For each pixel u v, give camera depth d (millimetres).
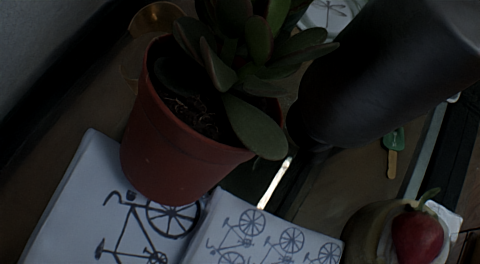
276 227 241
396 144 330
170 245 217
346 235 264
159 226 220
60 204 195
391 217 249
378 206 270
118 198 218
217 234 224
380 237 240
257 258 227
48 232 182
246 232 232
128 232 210
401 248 225
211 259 214
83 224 197
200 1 306
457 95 377
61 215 192
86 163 218
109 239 201
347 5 387
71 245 185
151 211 223
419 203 253
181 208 233
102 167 223
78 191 206
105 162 226
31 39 221
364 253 239
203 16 309
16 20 194
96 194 212
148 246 210
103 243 197
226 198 238
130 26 274
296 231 245
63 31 260
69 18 259
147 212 222
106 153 229
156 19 290
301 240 243
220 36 301
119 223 210
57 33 253
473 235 1113
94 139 229
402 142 333
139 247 208
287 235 241
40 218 186
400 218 240
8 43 196
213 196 236
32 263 165
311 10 366
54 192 200
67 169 213
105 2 303
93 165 220
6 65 205
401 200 269
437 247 229
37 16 215
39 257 169
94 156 224
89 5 279
